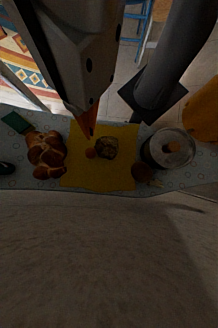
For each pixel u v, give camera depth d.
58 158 0.306
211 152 0.386
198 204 0.533
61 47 0.061
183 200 0.568
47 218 0.229
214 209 0.495
